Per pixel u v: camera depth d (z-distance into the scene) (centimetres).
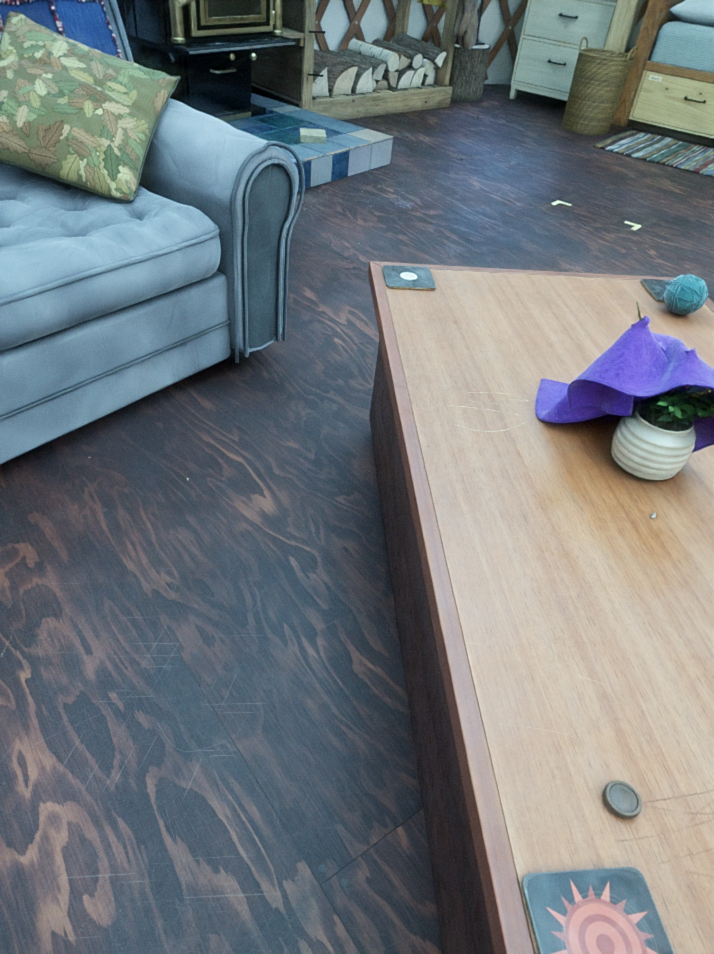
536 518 86.9
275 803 97.4
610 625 74.7
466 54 440.7
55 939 83.3
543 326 128.1
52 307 127.9
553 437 100.9
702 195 340.9
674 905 54.0
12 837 91.4
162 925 85.2
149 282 142.6
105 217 146.3
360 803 98.4
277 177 157.9
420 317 126.7
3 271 122.7
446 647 70.4
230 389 176.0
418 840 95.3
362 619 123.4
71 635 115.7
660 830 58.3
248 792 98.2
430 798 91.4
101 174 148.5
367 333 205.1
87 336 139.8
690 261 272.0
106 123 149.6
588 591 78.2
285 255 172.2
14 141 145.4
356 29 447.0
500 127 413.8
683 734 65.4
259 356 189.6
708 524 89.0
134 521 137.2
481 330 124.8
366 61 406.6
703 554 84.6
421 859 93.5
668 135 431.7
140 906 86.5
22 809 94.1
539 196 319.3
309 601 125.5
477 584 77.5
